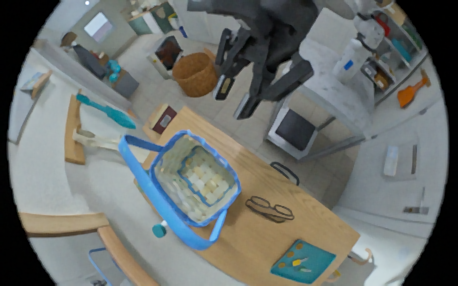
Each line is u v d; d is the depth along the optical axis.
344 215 0.765
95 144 0.290
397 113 0.449
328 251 0.220
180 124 0.407
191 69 1.573
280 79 0.106
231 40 0.137
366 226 0.434
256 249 0.282
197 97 1.557
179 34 2.169
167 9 1.749
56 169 0.109
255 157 0.345
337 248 0.225
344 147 0.467
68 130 0.206
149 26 2.082
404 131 0.336
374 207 0.460
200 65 1.549
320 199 1.060
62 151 0.156
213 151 0.239
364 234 0.403
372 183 0.615
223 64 0.148
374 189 0.557
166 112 0.852
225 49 0.144
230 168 0.229
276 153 1.255
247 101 0.142
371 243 0.285
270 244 0.280
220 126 1.416
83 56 0.654
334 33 0.564
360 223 0.515
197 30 1.625
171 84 1.715
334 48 0.699
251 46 0.116
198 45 1.881
